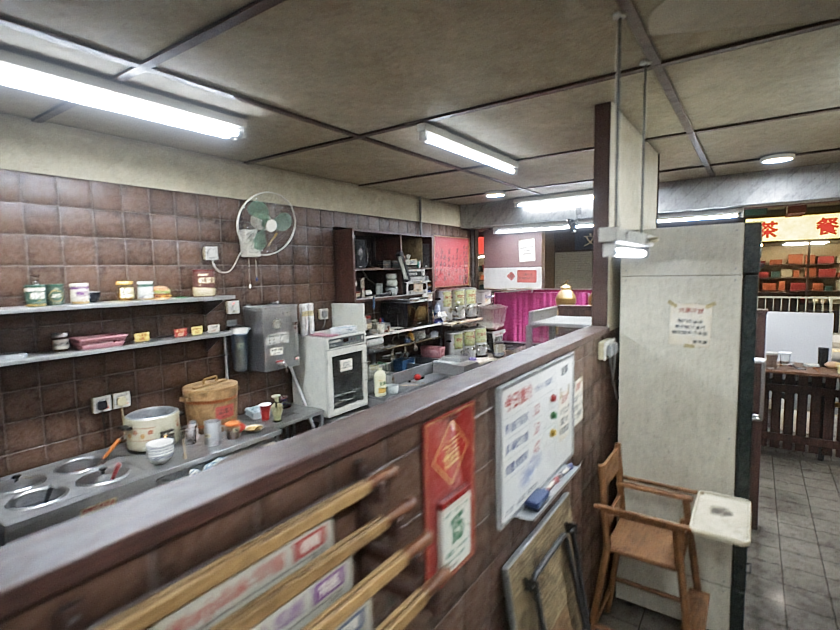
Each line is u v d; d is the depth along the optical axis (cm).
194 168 313.5
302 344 372.0
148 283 269.8
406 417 101.9
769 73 206.1
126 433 266.5
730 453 223.1
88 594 54.7
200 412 291.5
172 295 304.5
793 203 429.6
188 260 312.2
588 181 445.3
